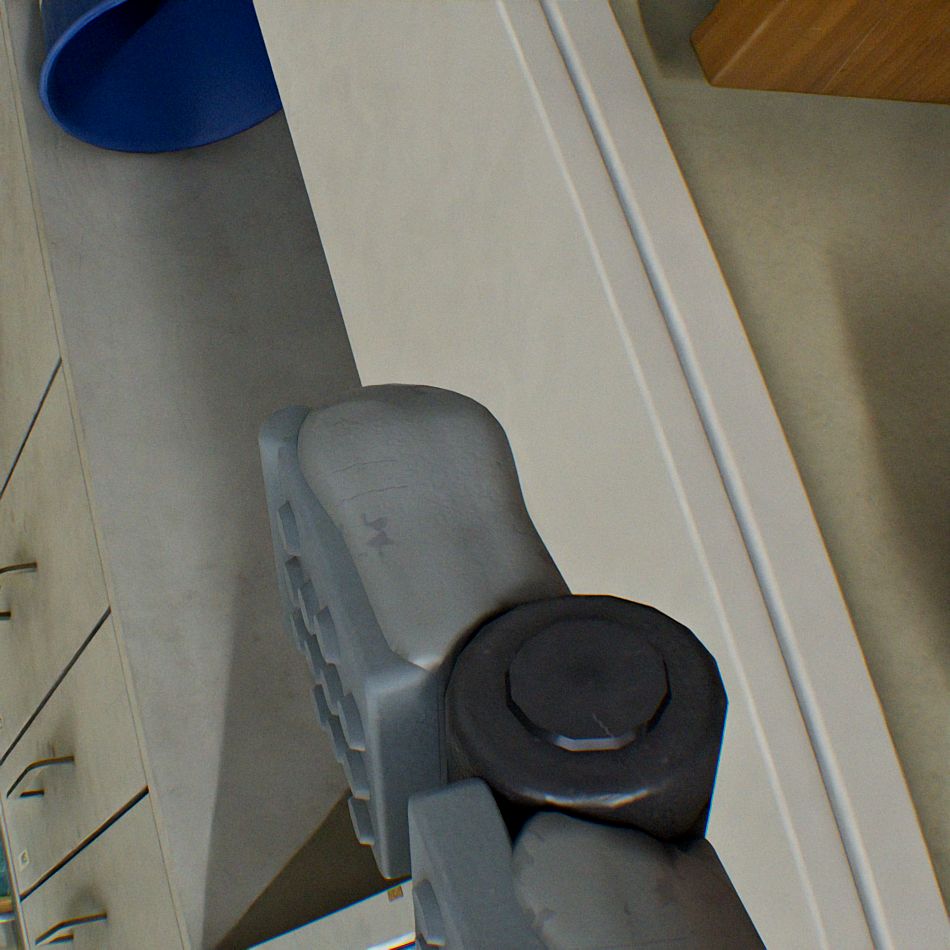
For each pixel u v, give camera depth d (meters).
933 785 0.409
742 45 0.463
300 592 0.082
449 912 0.060
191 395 1.183
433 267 0.544
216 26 1.311
